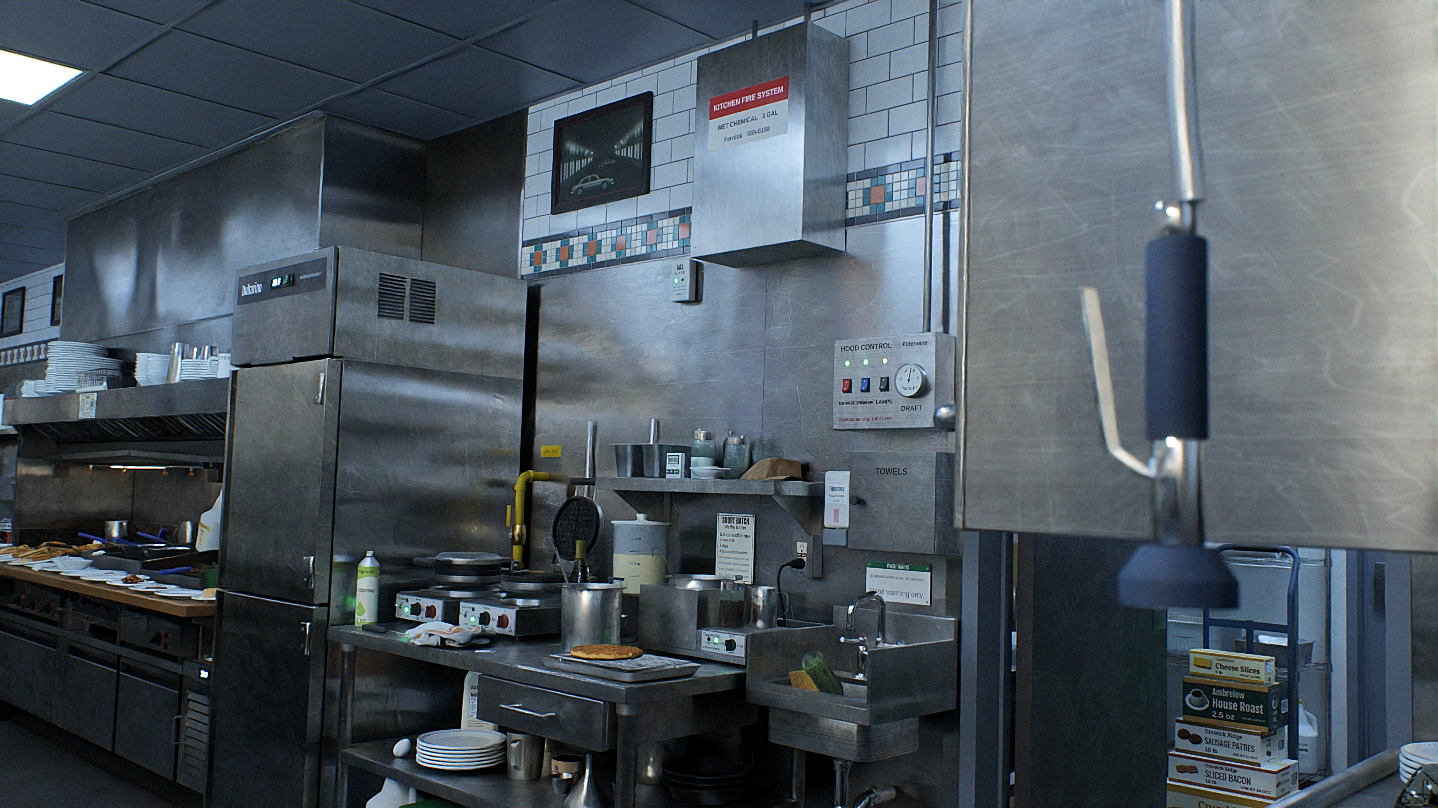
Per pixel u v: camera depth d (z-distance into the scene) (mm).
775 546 3366
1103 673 3291
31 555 5631
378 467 3775
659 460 3422
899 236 3144
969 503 1031
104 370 5602
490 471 4086
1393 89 821
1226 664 4575
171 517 6321
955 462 1044
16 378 8379
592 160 4055
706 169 3400
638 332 3837
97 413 5265
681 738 3261
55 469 6375
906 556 3055
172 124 4714
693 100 3736
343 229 4536
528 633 3383
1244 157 889
